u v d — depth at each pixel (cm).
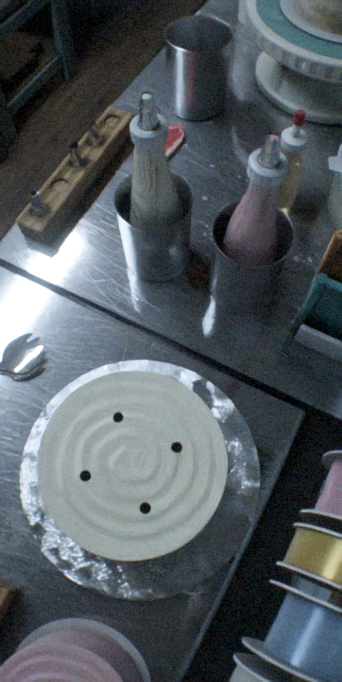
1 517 59.3
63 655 44.5
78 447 52.1
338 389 66.9
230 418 63.8
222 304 70.5
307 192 80.2
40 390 66.1
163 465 51.6
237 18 100.1
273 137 46.2
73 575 55.7
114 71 224.8
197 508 49.9
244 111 87.6
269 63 89.7
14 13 168.7
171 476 51.1
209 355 68.5
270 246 59.9
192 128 85.5
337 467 30.5
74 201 76.5
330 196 76.2
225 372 70.3
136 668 52.1
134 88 89.7
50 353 68.2
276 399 66.2
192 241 75.8
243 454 62.0
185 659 53.2
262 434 64.3
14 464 62.0
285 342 69.5
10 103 193.8
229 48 75.3
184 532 48.9
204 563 56.7
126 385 54.9
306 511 29.4
